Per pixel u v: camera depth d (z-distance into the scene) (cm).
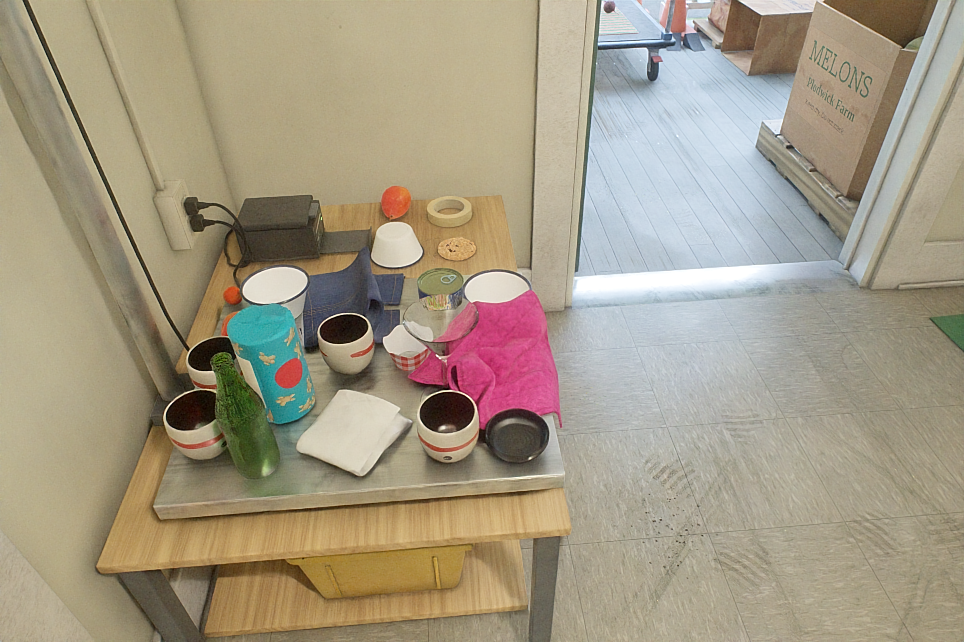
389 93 159.6
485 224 162.4
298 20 147.6
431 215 162.1
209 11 145.1
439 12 148.9
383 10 147.7
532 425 100.8
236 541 96.5
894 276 206.0
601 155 286.0
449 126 166.0
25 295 85.6
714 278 213.8
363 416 99.8
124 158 115.1
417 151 169.5
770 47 346.2
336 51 152.5
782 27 340.3
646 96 336.1
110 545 96.4
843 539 142.3
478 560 127.5
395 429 99.6
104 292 105.4
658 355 188.1
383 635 128.6
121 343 109.7
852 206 225.2
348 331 113.9
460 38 152.8
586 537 144.0
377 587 119.7
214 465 97.4
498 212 166.7
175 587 120.2
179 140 140.2
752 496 151.2
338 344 105.1
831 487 152.6
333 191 174.8
